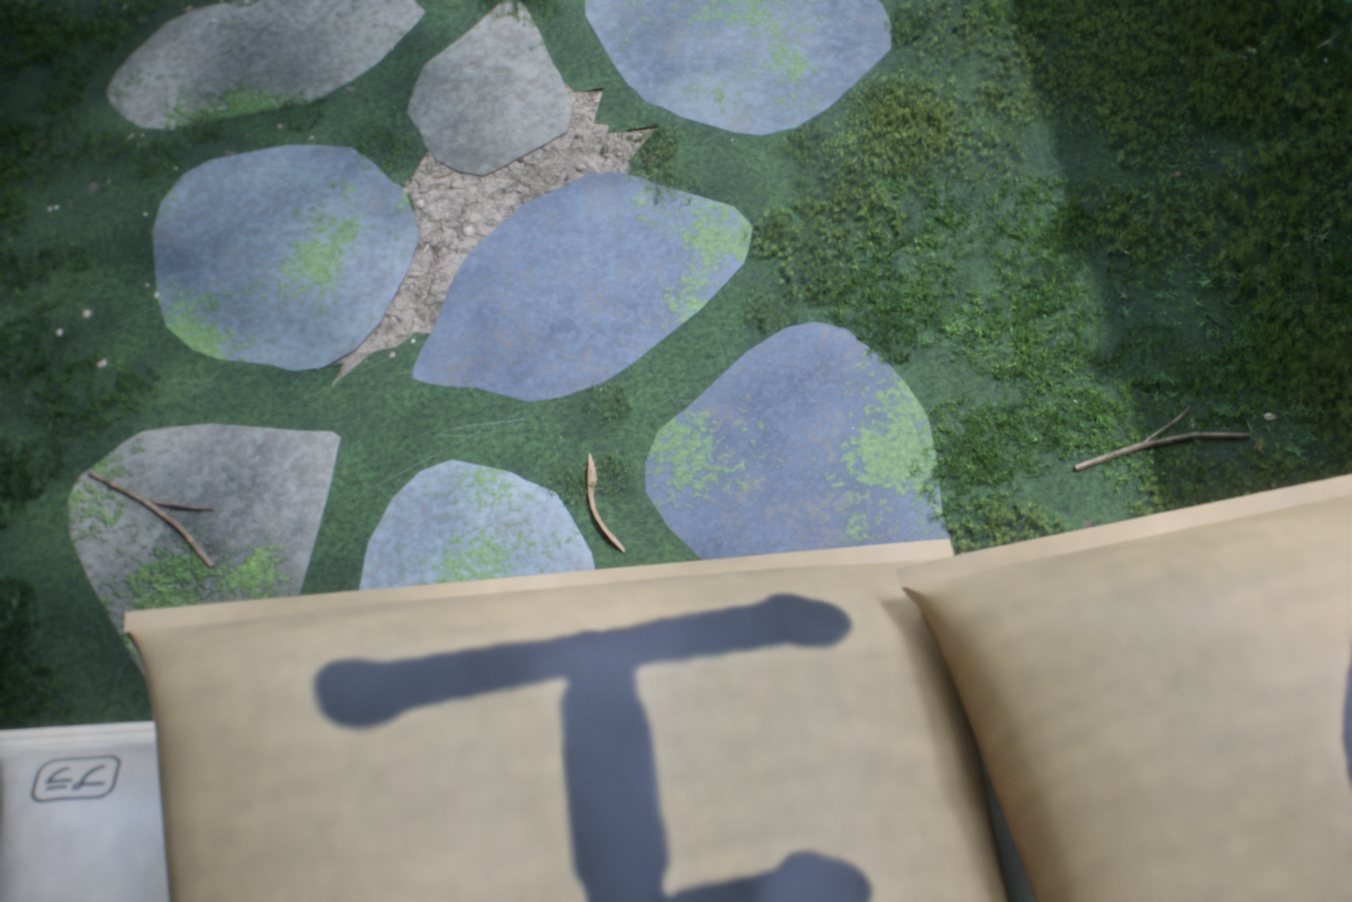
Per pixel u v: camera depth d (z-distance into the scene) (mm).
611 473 1072
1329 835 559
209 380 1113
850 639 642
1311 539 618
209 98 1242
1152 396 1106
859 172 1204
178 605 1026
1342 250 1157
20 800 661
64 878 637
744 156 1212
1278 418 1098
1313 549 613
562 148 1220
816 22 1280
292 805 567
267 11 1289
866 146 1208
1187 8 1291
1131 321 1137
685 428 1092
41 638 1015
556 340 1128
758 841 589
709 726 607
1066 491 1069
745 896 579
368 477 1074
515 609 630
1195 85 1239
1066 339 1122
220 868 560
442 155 1213
